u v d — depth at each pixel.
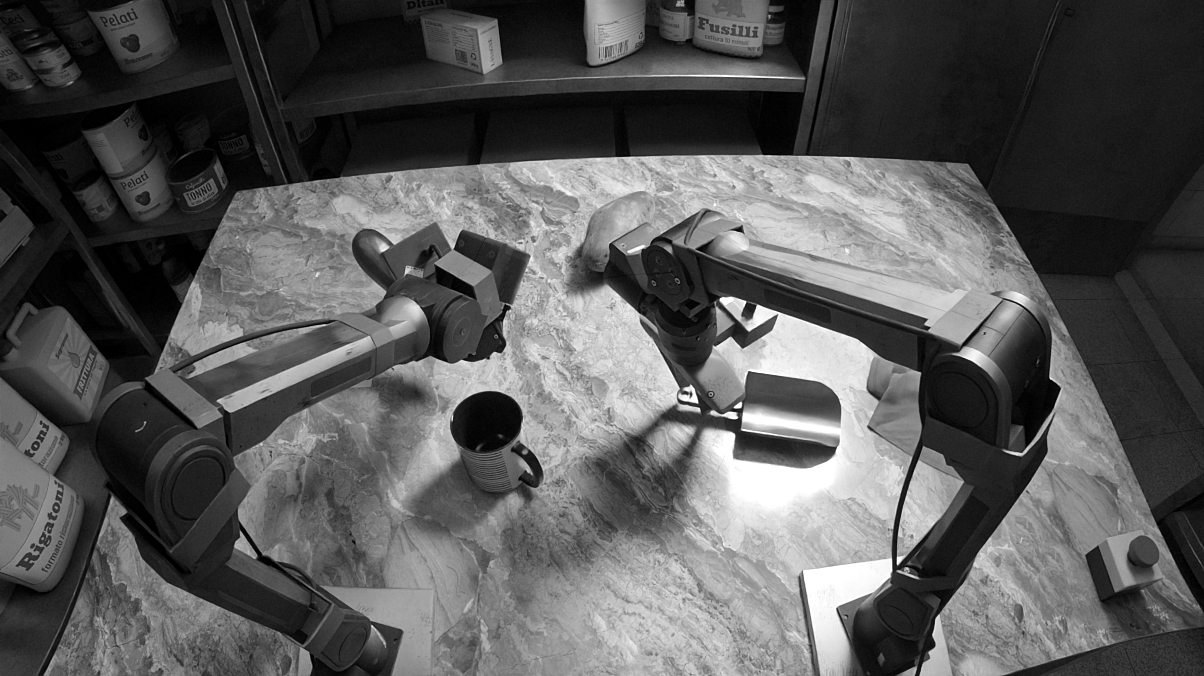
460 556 0.728
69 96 1.120
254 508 0.755
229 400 0.351
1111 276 2.152
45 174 1.473
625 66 1.279
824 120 1.366
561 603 0.696
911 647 0.570
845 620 0.659
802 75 1.272
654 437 0.828
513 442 0.717
